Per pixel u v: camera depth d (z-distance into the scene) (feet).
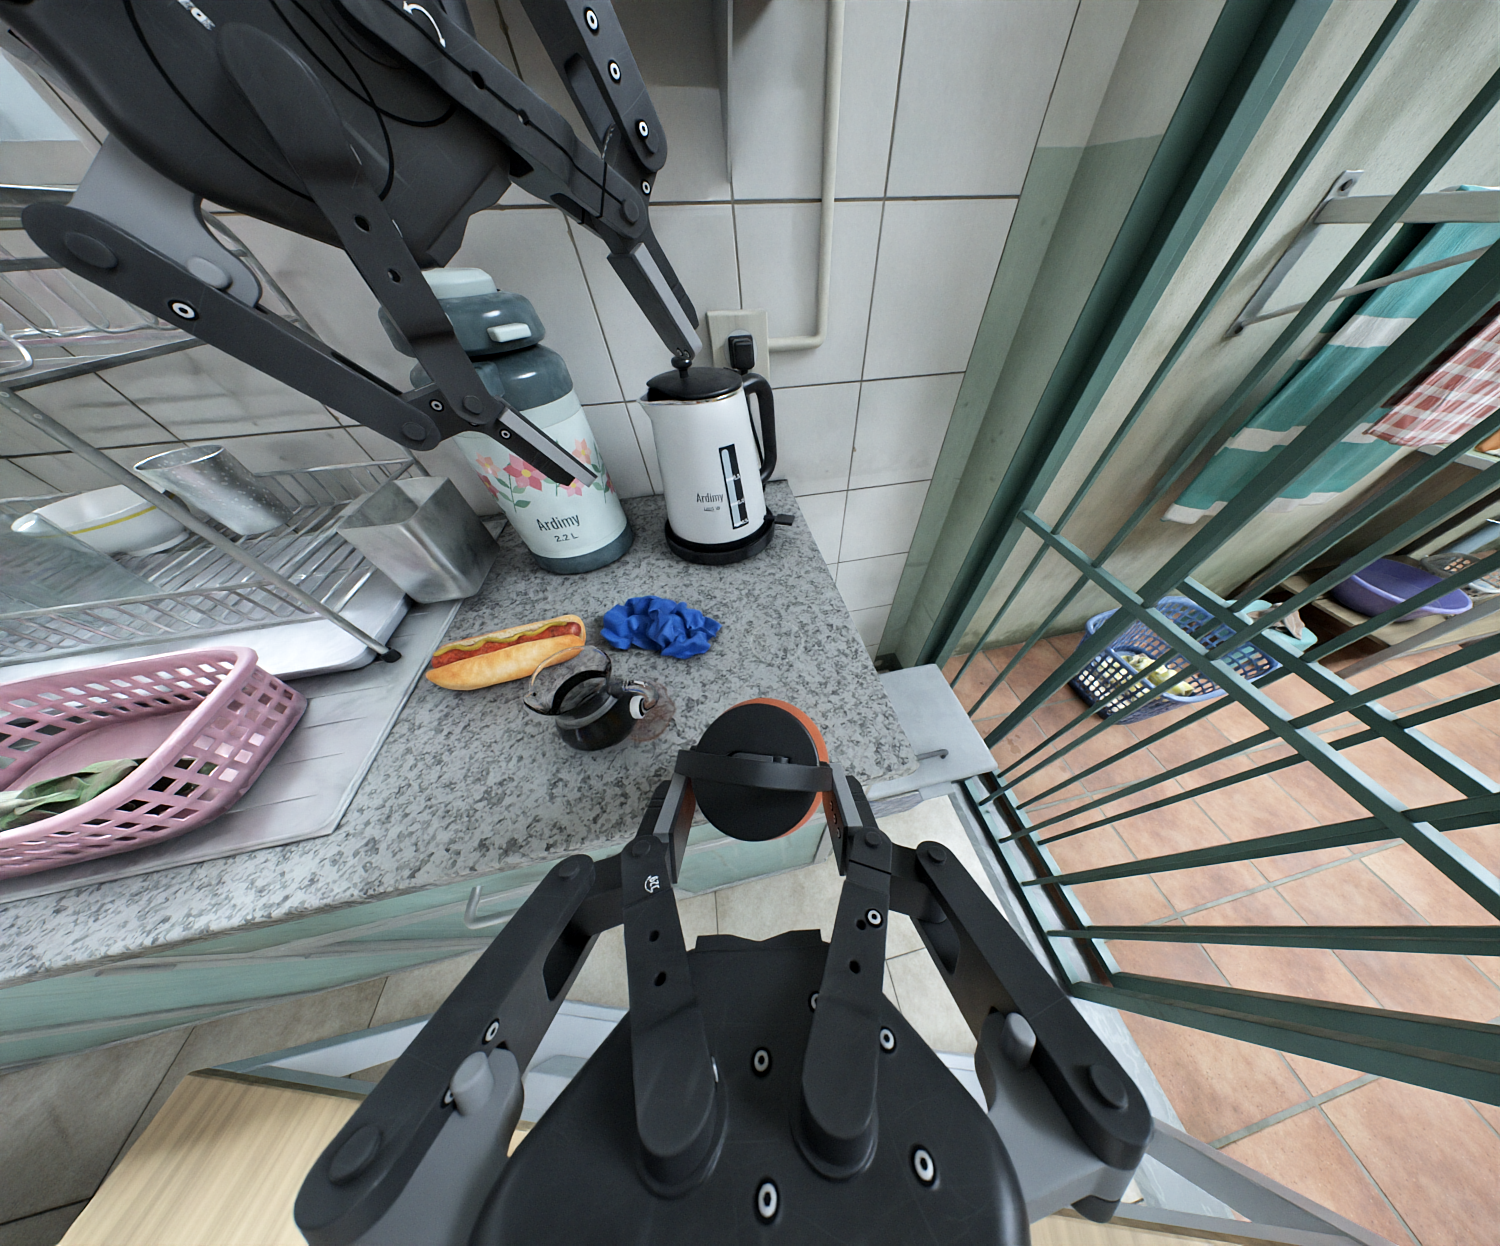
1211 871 3.096
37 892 0.910
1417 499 4.209
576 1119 0.190
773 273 1.579
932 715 2.585
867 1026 0.208
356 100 0.256
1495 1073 1.024
